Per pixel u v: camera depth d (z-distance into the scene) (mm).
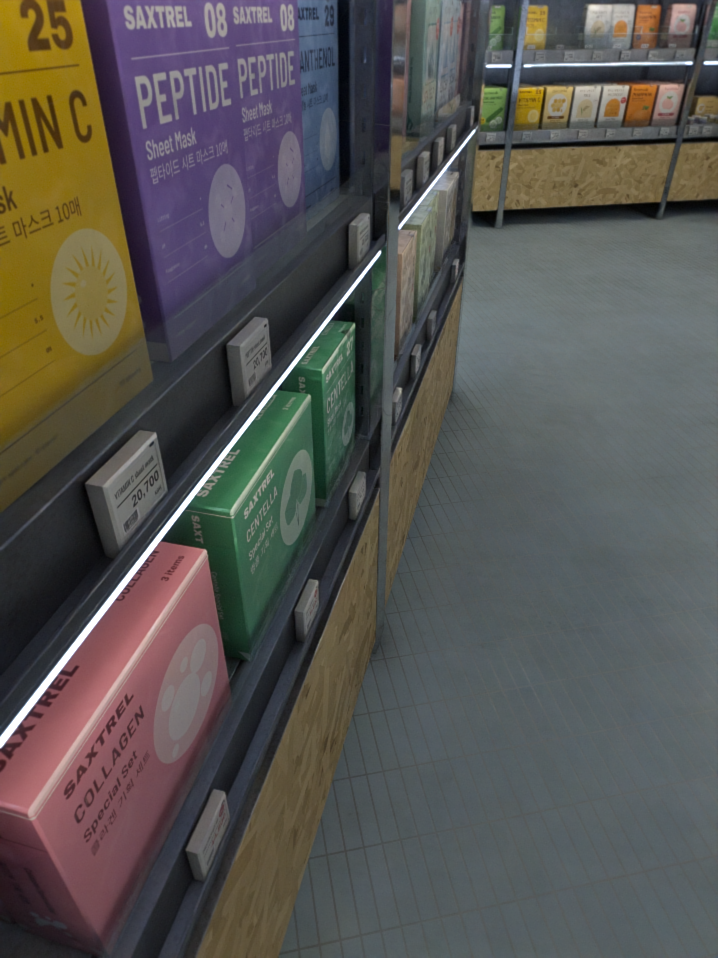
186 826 469
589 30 2989
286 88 487
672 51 3077
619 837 894
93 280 293
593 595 1263
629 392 1932
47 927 397
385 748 1002
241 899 563
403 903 828
